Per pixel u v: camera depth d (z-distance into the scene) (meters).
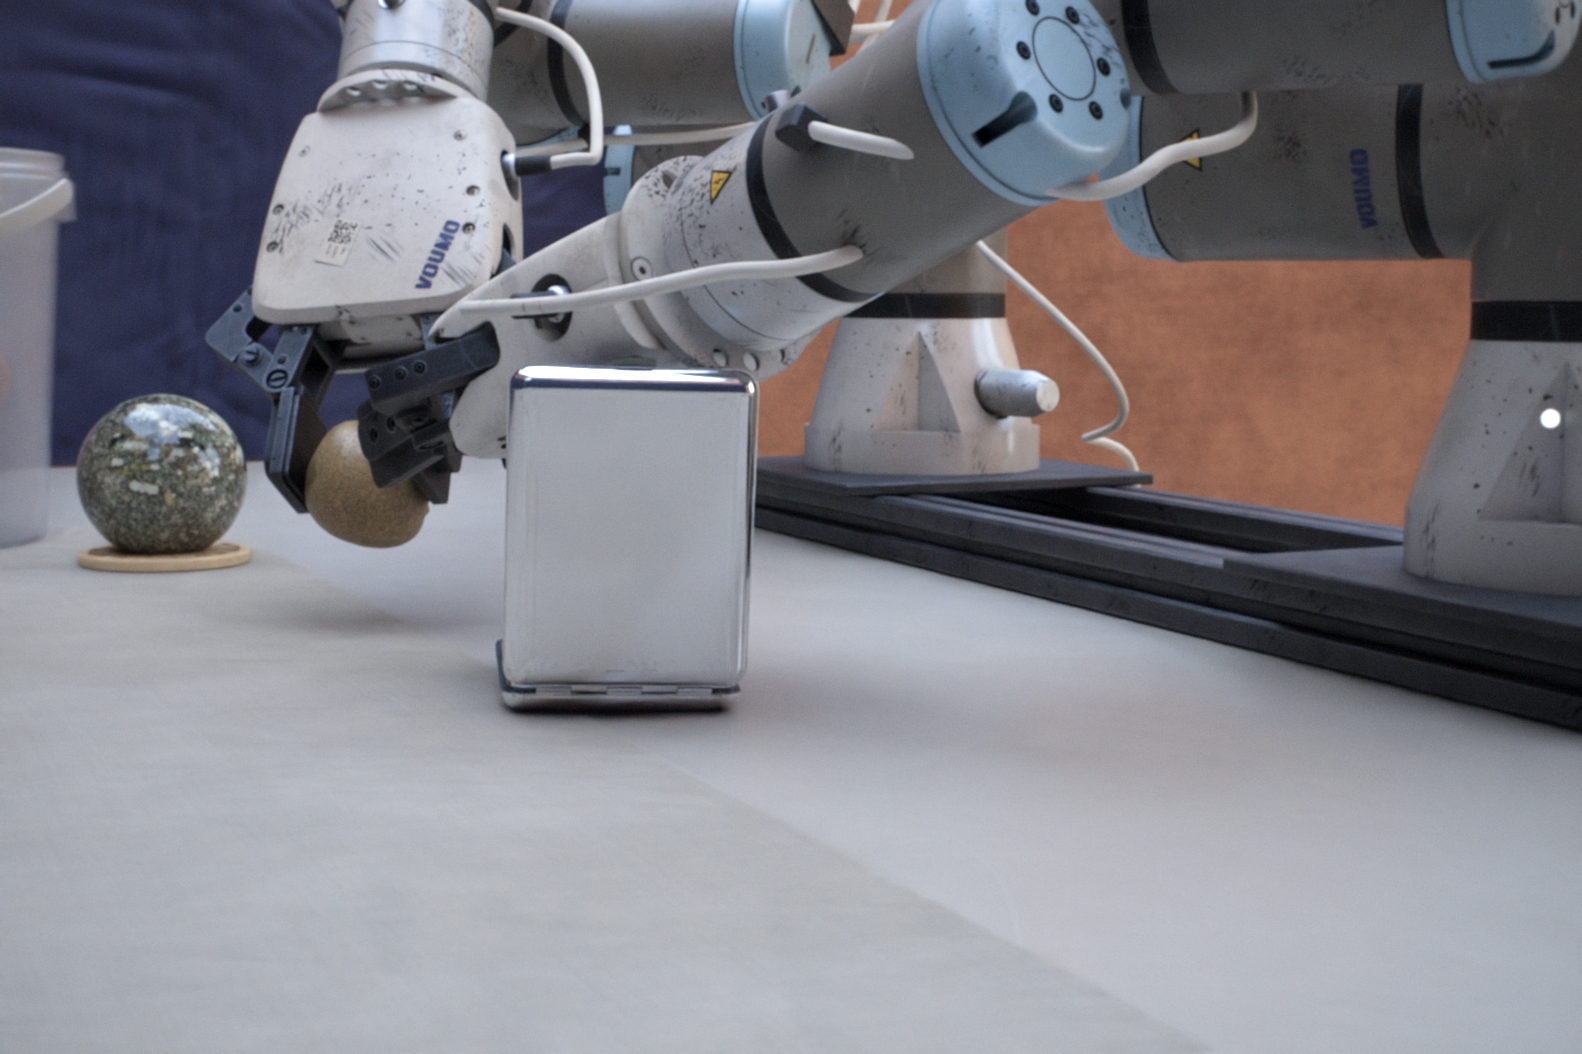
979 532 0.996
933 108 0.581
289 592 0.957
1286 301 3.173
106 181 1.608
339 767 0.613
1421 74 0.610
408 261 0.863
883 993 0.420
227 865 0.510
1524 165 0.721
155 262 1.627
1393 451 3.290
